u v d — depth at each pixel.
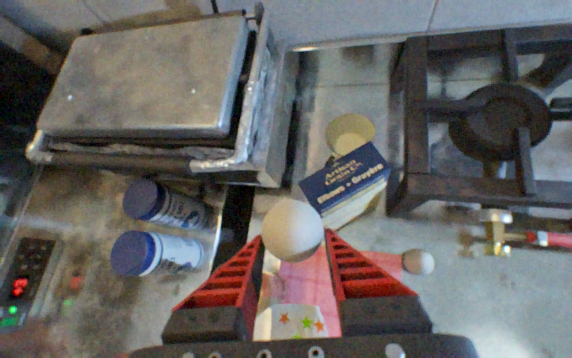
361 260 0.143
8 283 0.553
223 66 0.367
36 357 0.578
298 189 0.539
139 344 0.528
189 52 0.394
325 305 0.456
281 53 0.472
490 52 0.401
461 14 0.418
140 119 0.376
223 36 0.386
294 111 0.600
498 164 0.384
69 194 0.665
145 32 0.437
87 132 0.413
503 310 0.395
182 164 0.352
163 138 0.400
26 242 0.578
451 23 0.435
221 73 0.364
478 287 0.412
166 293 0.547
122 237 0.418
